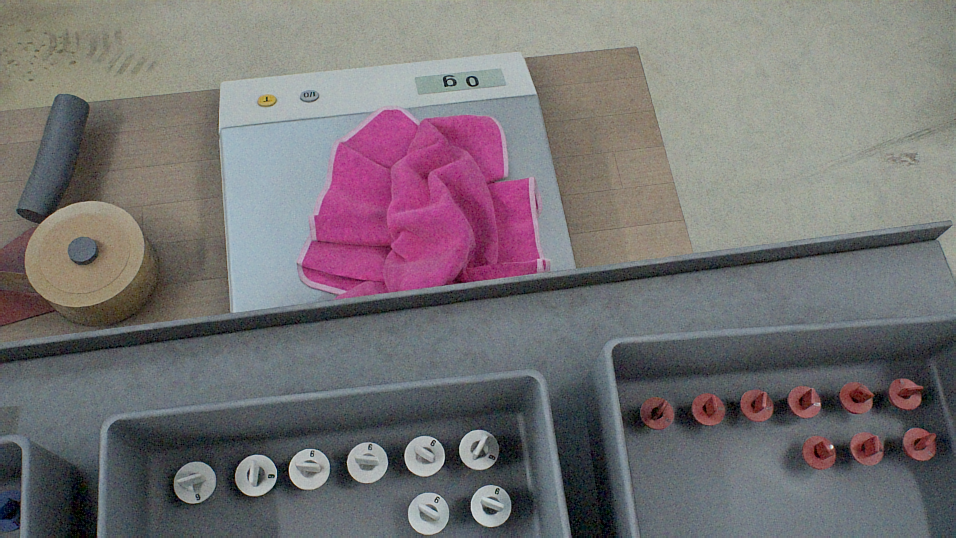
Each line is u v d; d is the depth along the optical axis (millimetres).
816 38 2094
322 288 769
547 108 941
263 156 817
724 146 1970
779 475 359
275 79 899
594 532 350
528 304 384
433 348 374
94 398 359
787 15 2115
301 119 834
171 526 339
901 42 2103
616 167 919
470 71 906
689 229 1888
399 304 376
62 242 799
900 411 372
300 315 370
